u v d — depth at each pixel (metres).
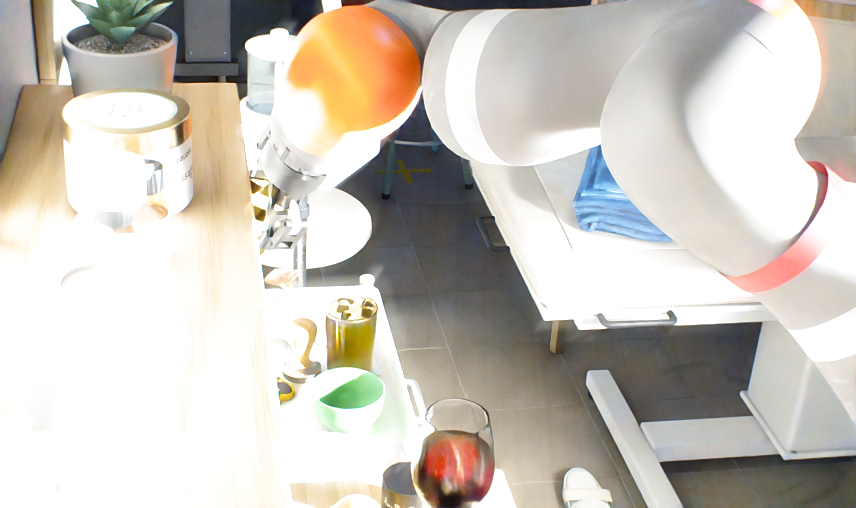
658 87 0.920
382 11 1.247
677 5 1.015
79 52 1.074
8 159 1.064
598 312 2.453
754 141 0.919
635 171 0.938
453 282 3.810
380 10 1.248
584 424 3.203
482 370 3.395
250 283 0.904
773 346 3.043
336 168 1.313
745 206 0.921
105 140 0.938
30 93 1.197
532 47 1.053
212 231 0.971
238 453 0.730
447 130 1.107
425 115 4.979
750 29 0.948
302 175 1.344
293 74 1.202
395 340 3.502
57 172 1.047
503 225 2.681
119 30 1.078
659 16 1.020
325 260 2.882
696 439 3.042
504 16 1.086
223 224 0.982
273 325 2.004
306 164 1.300
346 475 1.723
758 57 0.936
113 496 0.453
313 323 1.849
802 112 0.974
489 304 3.707
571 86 1.050
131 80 1.085
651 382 3.390
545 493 2.950
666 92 0.915
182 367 0.805
